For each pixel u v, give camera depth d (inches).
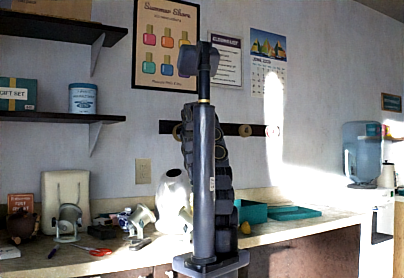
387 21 115.31
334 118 97.06
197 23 72.80
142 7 66.54
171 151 69.63
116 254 41.79
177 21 70.65
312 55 92.77
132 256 41.22
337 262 72.33
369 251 81.21
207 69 32.51
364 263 81.87
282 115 86.07
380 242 82.91
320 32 94.97
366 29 107.68
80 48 60.30
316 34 94.00
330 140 95.87
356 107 103.00
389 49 115.09
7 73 53.70
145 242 46.00
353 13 104.12
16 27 50.16
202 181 31.80
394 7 107.77
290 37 88.41
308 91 91.44
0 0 52.94
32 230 45.26
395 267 90.59
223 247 34.65
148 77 67.04
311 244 78.76
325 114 94.96
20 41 54.80
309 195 90.81
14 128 54.24
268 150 83.33
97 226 51.62
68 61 59.15
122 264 40.41
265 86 83.19
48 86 57.29
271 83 84.26
